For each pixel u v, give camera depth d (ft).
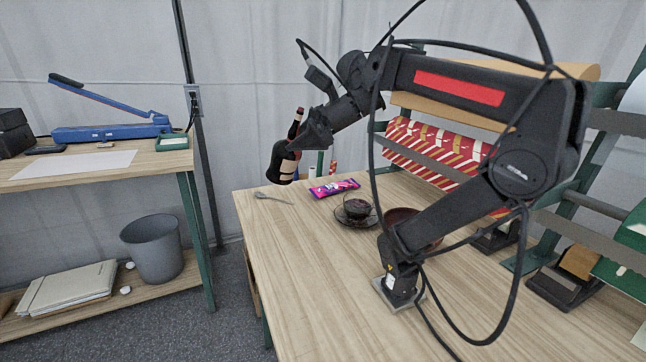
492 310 1.626
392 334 1.452
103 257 5.220
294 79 5.399
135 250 4.156
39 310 3.853
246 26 4.616
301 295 1.659
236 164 5.624
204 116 4.944
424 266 1.949
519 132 0.821
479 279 1.857
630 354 1.412
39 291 4.073
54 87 3.859
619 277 1.451
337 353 1.344
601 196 2.162
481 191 1.016
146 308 4.533
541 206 1.655
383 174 3.486
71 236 4.805
